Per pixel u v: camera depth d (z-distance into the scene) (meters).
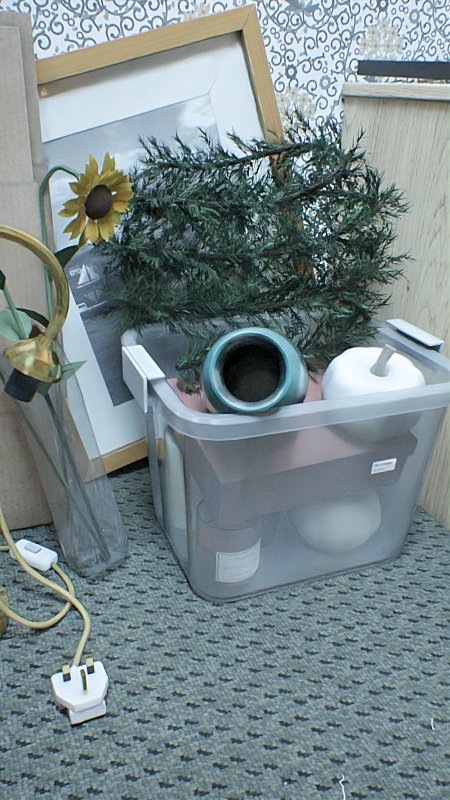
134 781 0.560
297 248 0.792
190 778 0.564
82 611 0.724
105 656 0.681
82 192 0.720
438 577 0.807
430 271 0.857
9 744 0.588
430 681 0.665
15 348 0.613
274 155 0.929
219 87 0.891
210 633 0.714
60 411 0.790
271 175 0.909
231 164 0.887
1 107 0.732
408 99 0.853
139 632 0.712
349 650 0.698
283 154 0.884
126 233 0.827
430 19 0.985
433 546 0.862
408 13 0.968
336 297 0.813
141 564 0.812
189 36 0.845
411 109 0.849
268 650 0.695
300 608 0.752
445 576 0.809
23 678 0.653
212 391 0.665
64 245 0.876
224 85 0.892
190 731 0.605
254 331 0.622
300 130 0.975
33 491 0.854
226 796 0.551
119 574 0.794
